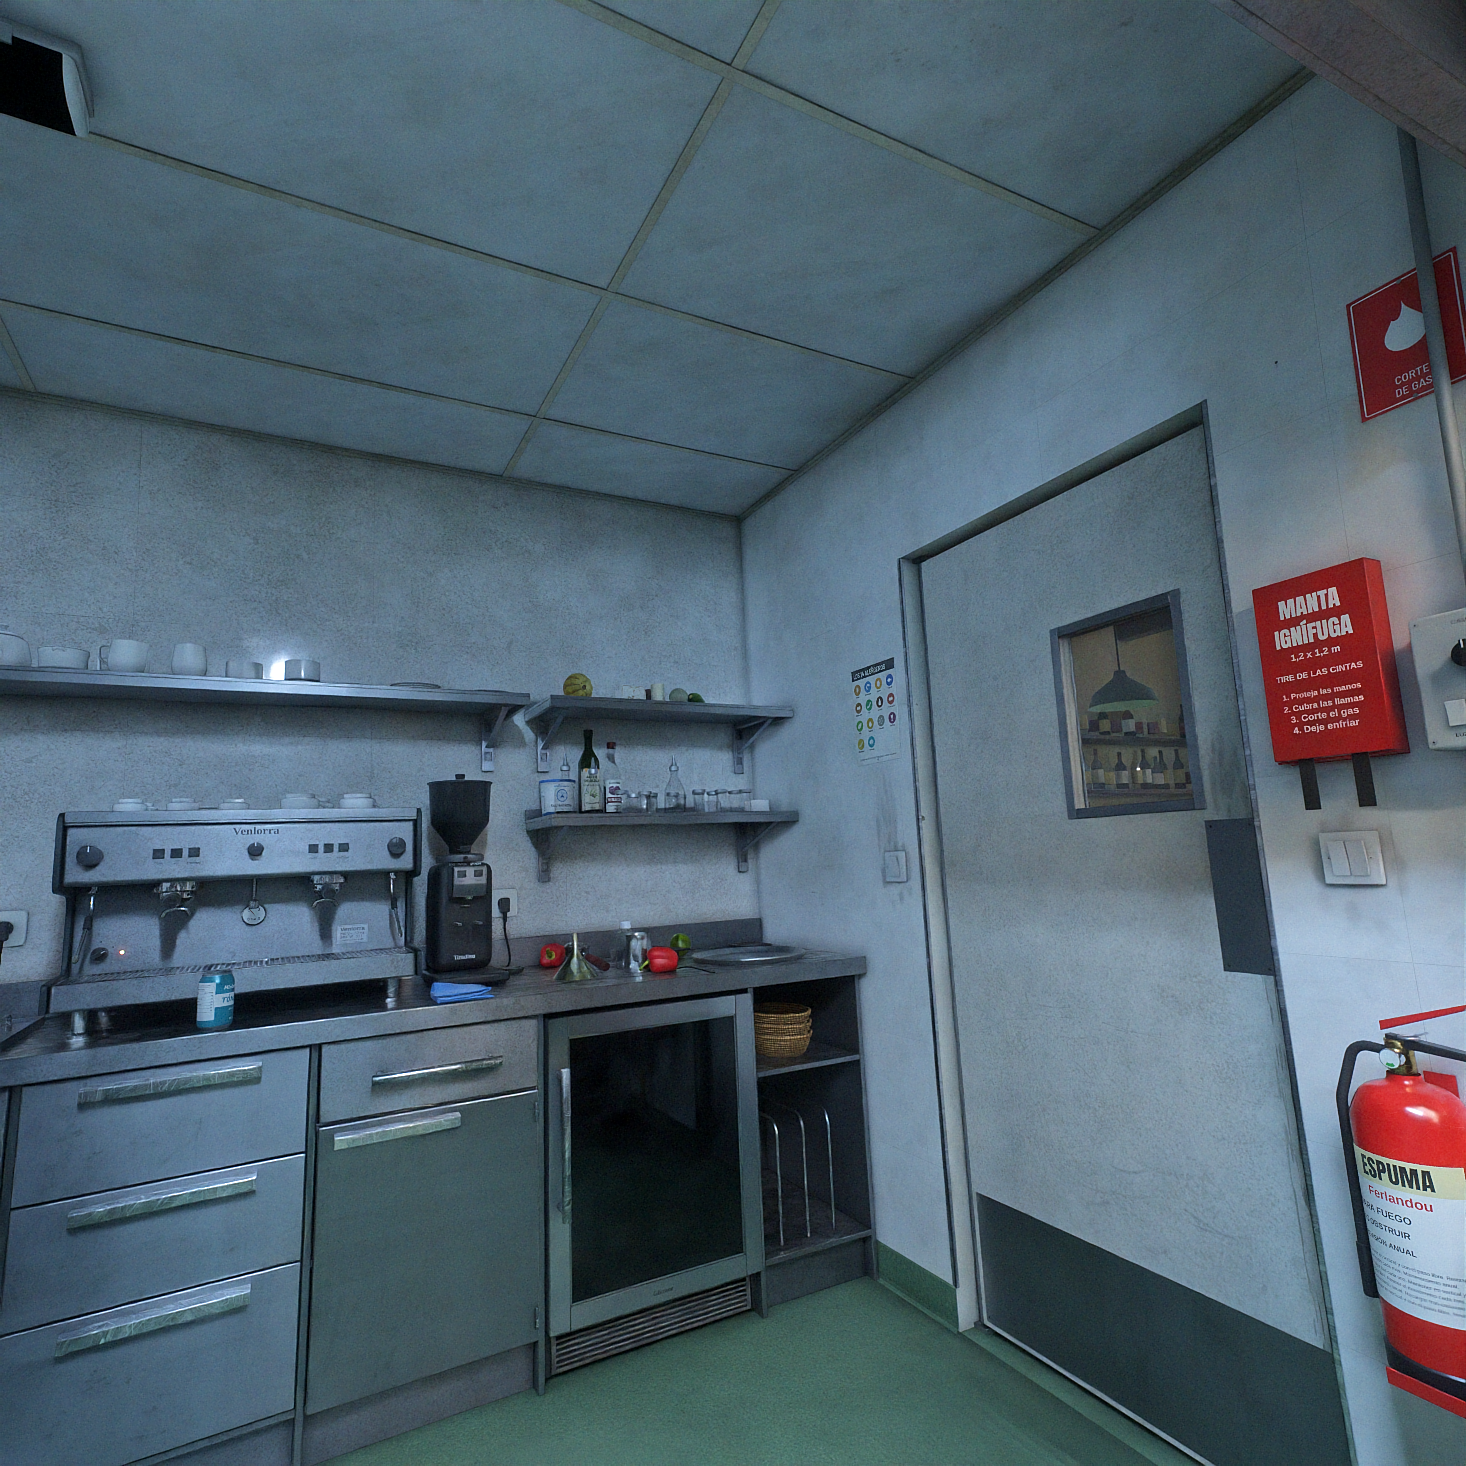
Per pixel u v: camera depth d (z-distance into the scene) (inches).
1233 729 66.00
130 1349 66.35
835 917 107.50
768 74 58.78
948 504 91.44
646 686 121.34
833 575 110.01
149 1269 67.46
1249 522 63.26
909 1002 94.72
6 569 89.69
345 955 86.69
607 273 77.14
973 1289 88.43
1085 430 76.24
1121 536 75.15
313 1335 71.70
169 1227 68.35
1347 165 58.65
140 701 93.22
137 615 94.26
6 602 89.28
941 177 68.19
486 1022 81.33
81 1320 65.31
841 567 108.50
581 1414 76.80
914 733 95.60
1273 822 61.13
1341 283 58.59
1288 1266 61.90
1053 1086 79.98
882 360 92.41
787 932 117.37
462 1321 76.89
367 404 96.78
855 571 105.83
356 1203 74.36
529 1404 78.60
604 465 113.44
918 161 66.34
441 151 63.81
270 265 74.82
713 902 121.32
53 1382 64.19
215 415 98.06
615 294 79.72
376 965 80.62
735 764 125.35
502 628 112.83
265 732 98.25
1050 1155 80.14
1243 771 65.24
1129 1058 73.11
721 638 128.29
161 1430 66.57
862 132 63.49
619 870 115.49
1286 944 60.19
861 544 104.90
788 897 117.39
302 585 102.33
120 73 57.42
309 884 81.81
